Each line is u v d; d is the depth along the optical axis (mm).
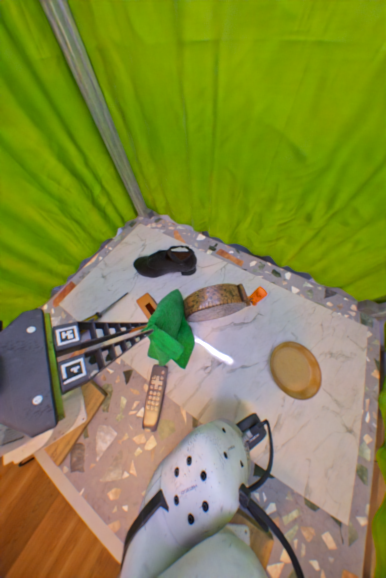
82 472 308
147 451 326
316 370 379
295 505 275
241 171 360
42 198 397
